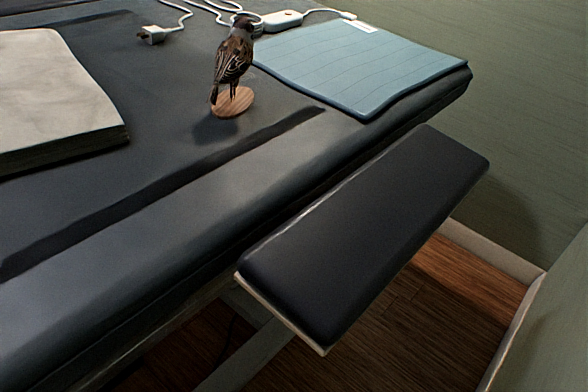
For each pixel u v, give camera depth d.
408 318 1.152
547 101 1.043
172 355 0.991
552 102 1.037
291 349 1.042
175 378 0.952
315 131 0.621
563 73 0.995
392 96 0.721
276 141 0.588
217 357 1.002
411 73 0.803
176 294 0.429
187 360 0.987
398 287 1.227
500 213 1.257
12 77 0.560
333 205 0.515
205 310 1.091
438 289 1.240
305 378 0.991
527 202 1.190
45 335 0.345
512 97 1.090
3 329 0.342
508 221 1.252
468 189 0.601
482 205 1.282
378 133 0.656
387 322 1.134
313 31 0.900
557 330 0.695
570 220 1.137
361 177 0.562
